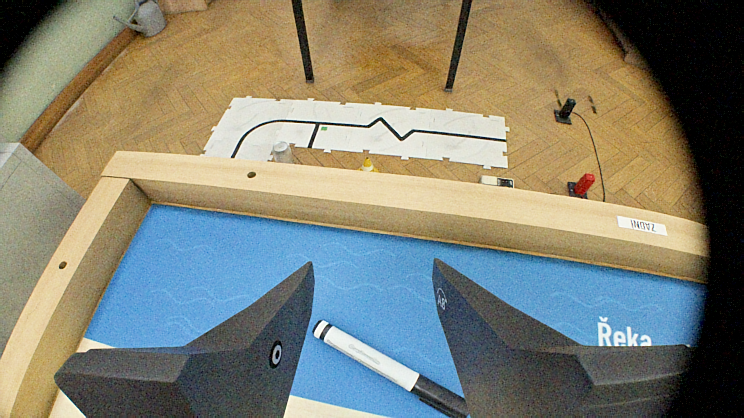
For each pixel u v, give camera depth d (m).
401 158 1.232
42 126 1.548
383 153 1.252
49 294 0.283
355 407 0.255
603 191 1.085
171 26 1.998
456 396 0.239
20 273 0.403
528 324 0.075
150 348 0.066
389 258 0.311
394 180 0.301
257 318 0.088
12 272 0.391
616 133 1.206
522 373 0.063
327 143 1.306
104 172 0.349
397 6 1.808
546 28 1.604
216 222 0.351
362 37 1.665
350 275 0.307
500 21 1.656
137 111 1.567
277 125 1.386
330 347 0.279
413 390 0.245
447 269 0.110
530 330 0.073
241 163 0.331
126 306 0.315
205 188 0.329
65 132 1.575
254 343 0.079
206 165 0.335
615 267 0.286
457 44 1.184
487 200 0.281
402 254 0.311
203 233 0.346
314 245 0.326
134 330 0.303
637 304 0.264
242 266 0.323
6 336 0.389
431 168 1.201
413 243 0.316
